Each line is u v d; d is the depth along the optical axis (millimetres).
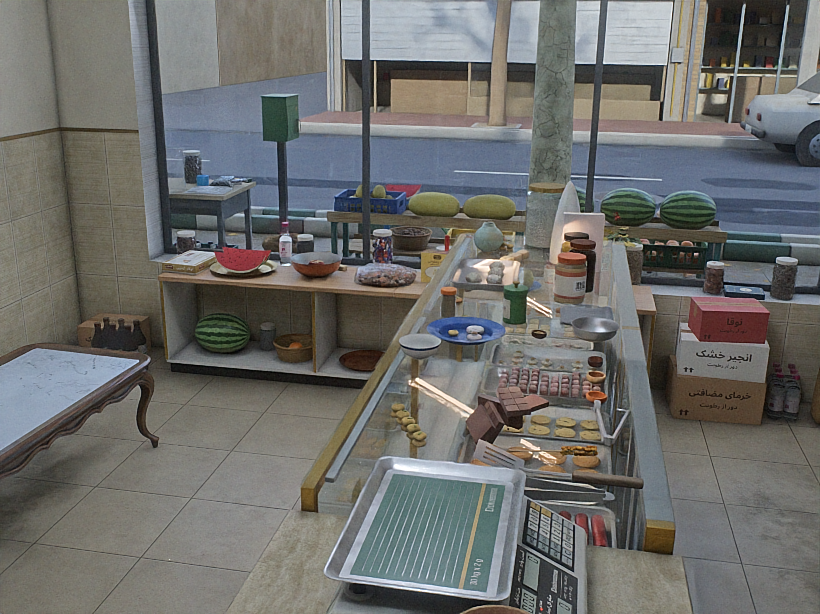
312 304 4176
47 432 2959
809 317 4106
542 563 1209
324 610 1226
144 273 4736
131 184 4594
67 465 3528
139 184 4585
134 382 3485
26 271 4378
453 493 1300
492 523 1221
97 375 3390
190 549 2967
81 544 2988
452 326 2238
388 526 1211
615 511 2189
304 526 1433
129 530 3075
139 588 2757
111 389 3260
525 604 1106
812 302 4116
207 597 2717
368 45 4313
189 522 3130
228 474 3472
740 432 3897
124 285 4783
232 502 3266
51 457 3592
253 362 4408
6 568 2851
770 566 2912
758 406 3947
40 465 3525
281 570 1316
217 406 4099
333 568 1101
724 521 3179
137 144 4519
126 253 4722
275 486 3385
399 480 1335
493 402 1700
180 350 4561
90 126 4541
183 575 2825
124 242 4704
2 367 3458
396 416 1715
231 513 3192
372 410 1757
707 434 3873
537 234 3084
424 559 1136
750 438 3840
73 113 4539
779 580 2838
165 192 4765
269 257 4401
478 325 2237
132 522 3126
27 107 4293
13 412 3054
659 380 4342
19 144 4252
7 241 4214
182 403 4127
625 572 1321
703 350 3932
